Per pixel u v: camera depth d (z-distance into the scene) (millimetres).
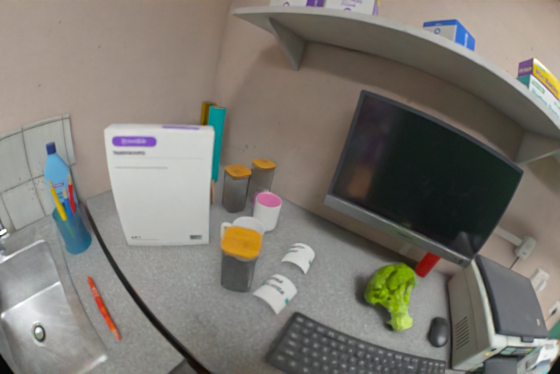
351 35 396
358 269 534
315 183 728
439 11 340
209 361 242
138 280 341
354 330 351
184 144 366
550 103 124
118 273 677
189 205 433
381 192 462
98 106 434
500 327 150
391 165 433
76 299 214
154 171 363
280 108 713
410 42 291
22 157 223
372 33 333
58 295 266
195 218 457
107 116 477
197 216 456
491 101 315
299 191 772
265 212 578
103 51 367
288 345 292
